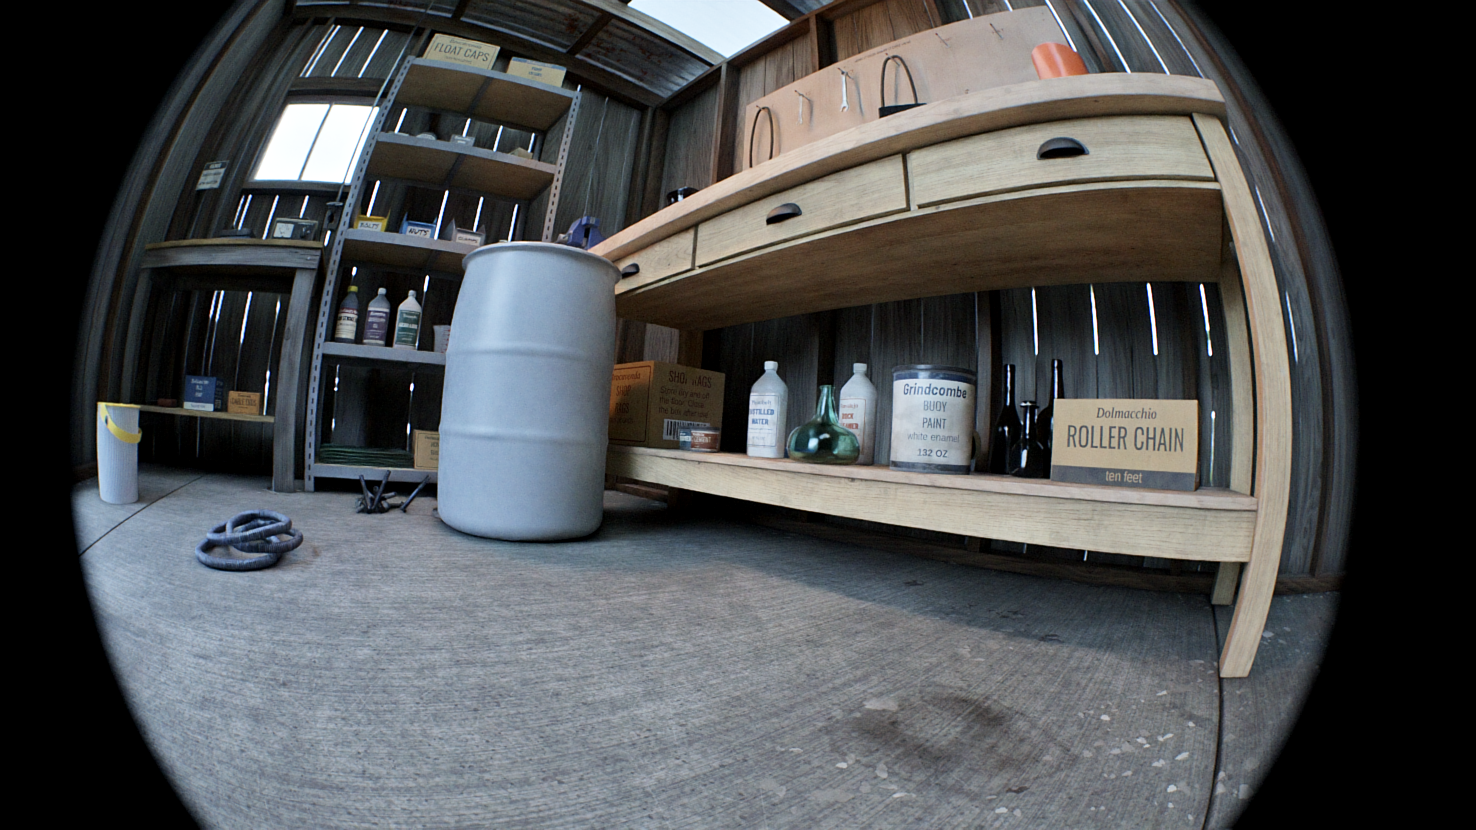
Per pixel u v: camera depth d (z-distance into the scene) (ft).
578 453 4.299
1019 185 2.210
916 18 4.772
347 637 1.659
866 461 3.977
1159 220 1.866
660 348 8.618
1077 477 2.417
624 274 5.260
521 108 6.827
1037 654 2.039
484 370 3.960
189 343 4.216
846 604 3.068
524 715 1.461
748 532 5.625
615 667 1.970
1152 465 2.003
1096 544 1.918
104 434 1.263
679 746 1.408
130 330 2.298
